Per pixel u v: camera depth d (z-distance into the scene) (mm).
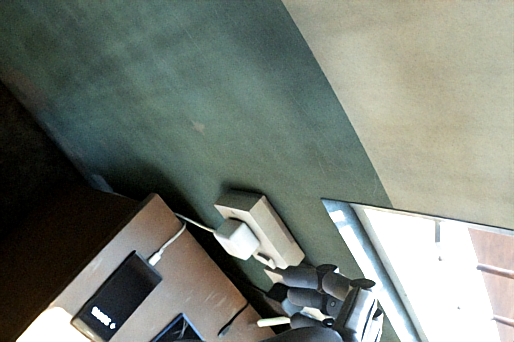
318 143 423
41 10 623
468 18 220
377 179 401
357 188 435
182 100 547
